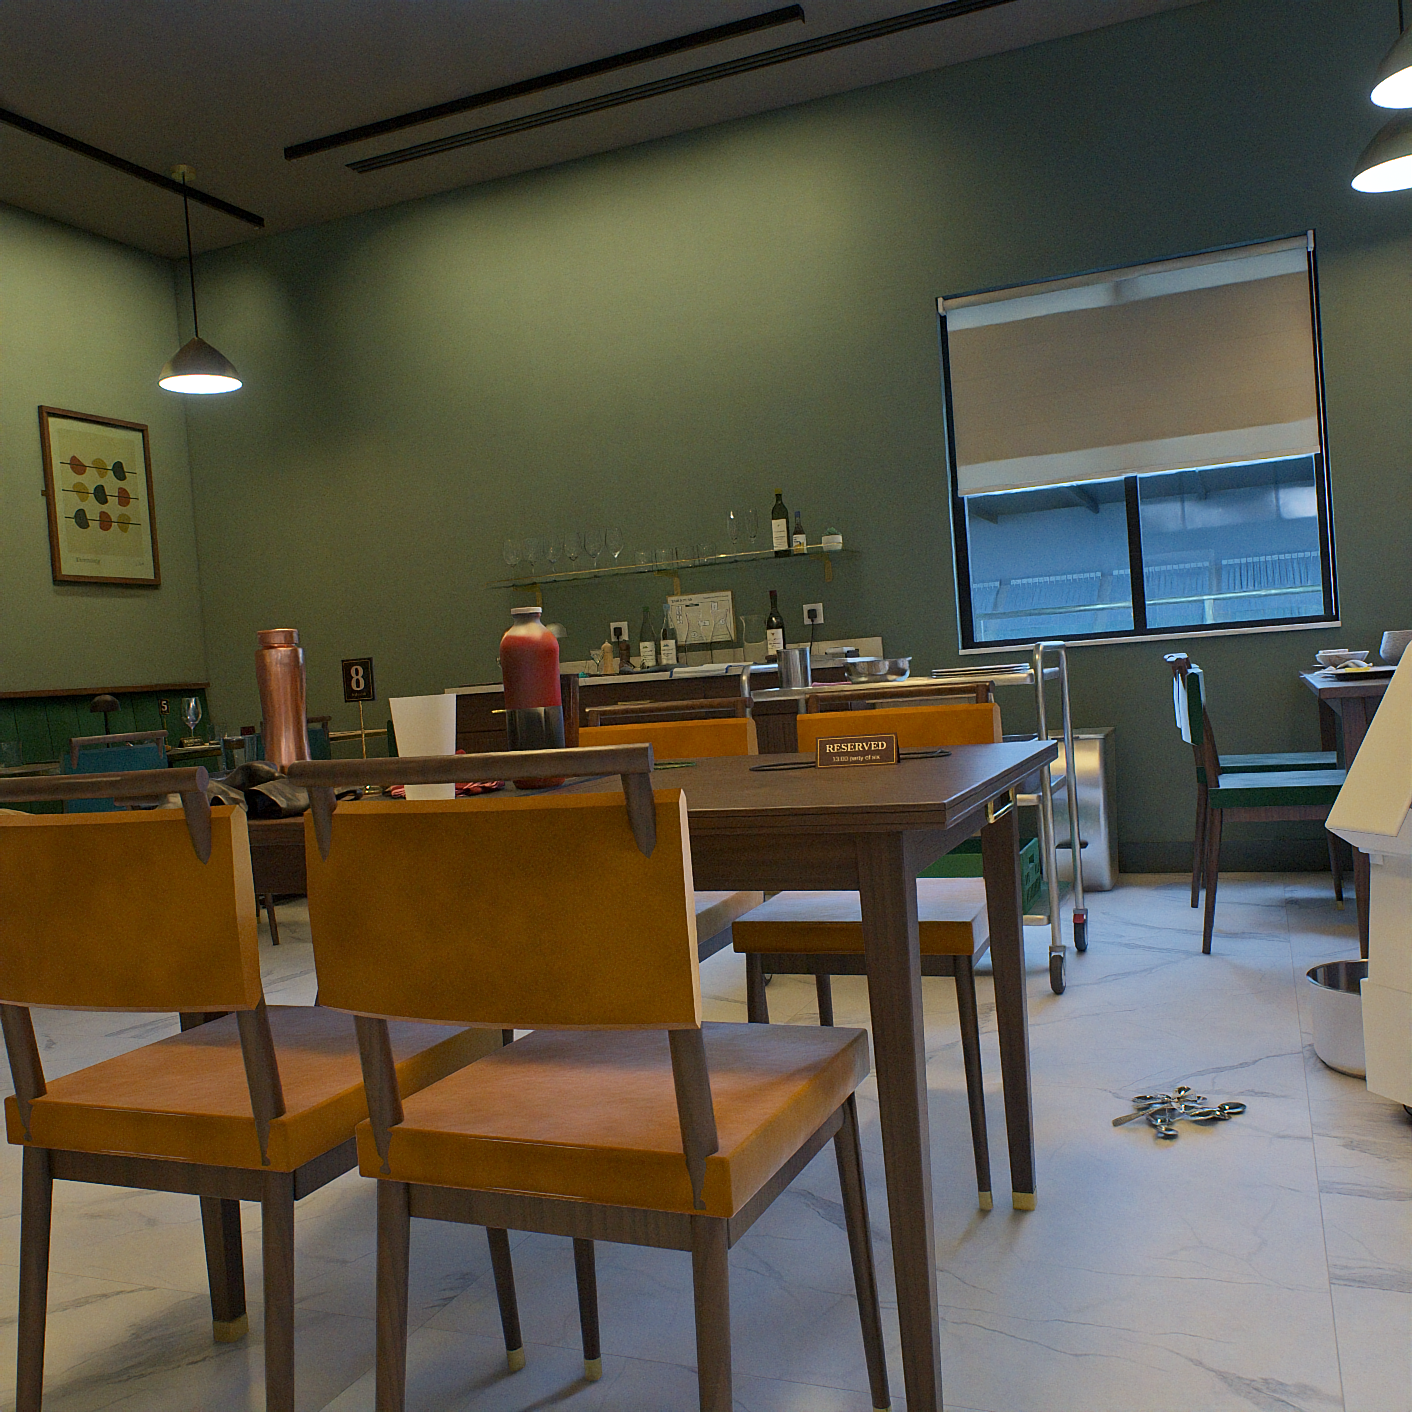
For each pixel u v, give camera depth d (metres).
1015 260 5.172
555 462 6.006
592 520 5.949
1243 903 4.389
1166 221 4.952
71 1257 2.209
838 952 2.190
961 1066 2.877
